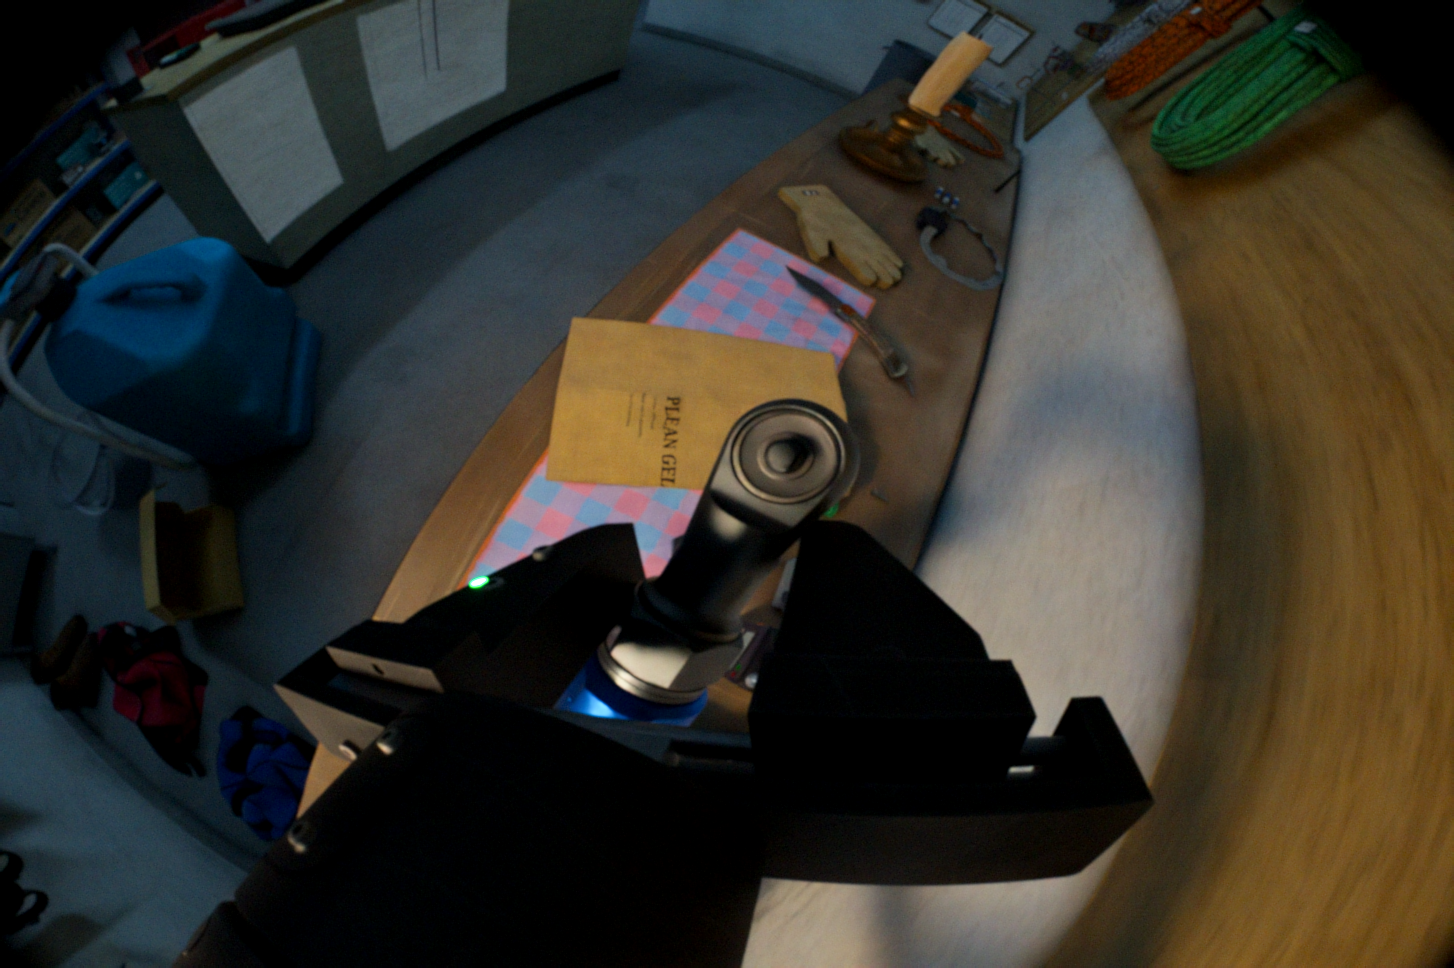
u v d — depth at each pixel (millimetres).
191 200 475
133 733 626
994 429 534
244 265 534
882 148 586
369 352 1005
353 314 992
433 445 1044
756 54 1596
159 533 689
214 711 763
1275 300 171
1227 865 104
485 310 1113
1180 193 275
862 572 97
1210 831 124
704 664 124
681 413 451
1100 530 317
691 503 450
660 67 1452
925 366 565
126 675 569
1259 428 185
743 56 1630
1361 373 108
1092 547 318
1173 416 279
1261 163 149
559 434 418
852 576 95
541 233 1182
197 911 393
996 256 669
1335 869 54
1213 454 219
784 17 1264
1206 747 153
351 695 66
